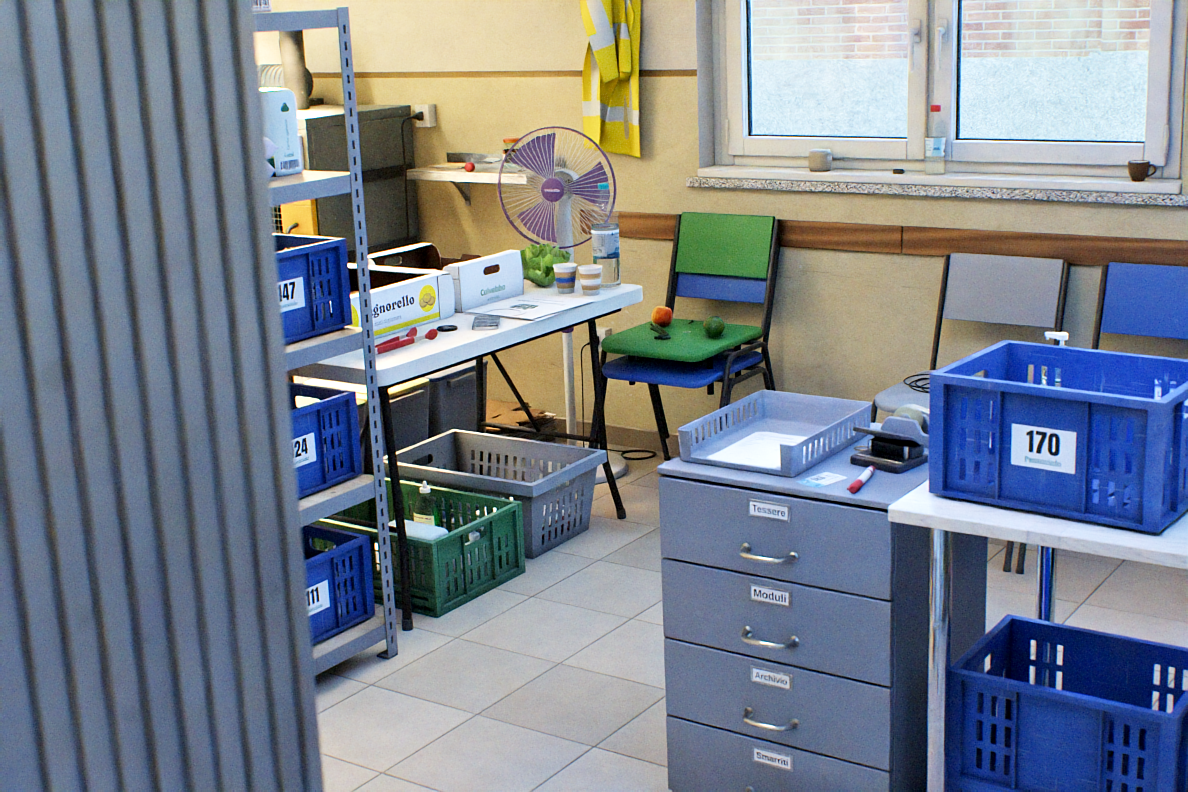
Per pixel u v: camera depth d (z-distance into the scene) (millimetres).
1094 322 4782
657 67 5437
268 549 948
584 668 3967
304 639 982
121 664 865
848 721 2956
